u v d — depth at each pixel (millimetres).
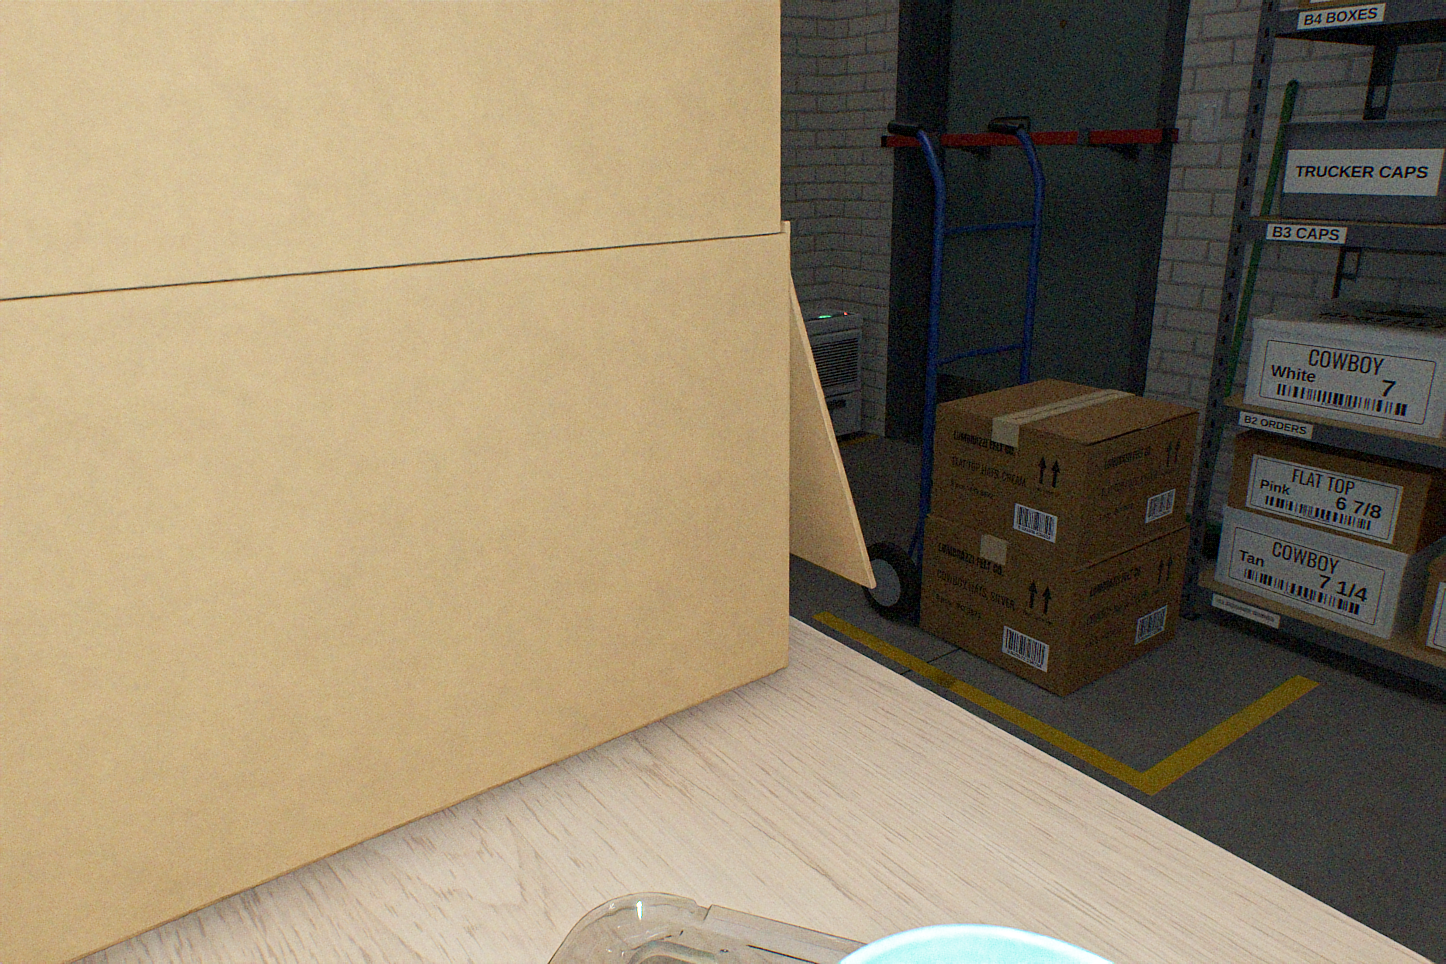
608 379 396
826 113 3984
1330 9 2010
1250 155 2187
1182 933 339
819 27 3861
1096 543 2127
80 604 302
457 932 346
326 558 345
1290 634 2330
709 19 385
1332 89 2565
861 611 2610
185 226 295
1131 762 1958
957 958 192
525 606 398
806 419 501
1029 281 2490
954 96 3766
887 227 3891
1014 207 3650
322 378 329
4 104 263
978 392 3955
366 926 349
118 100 278
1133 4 3147
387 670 368
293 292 318
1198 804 1831
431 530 366
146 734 322
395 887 367
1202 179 2877
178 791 333
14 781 303
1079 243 3467
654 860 379
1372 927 1540
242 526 325
